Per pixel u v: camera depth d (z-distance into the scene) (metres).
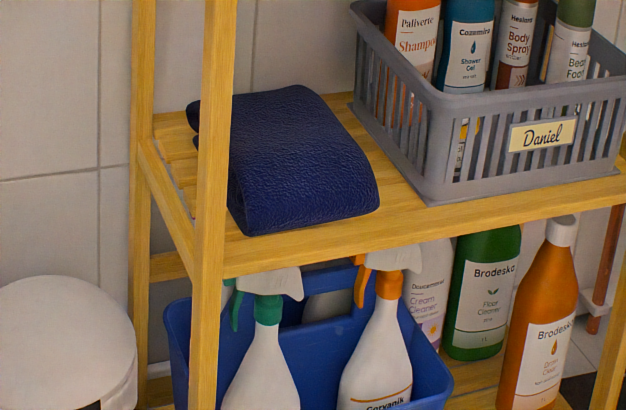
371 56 1.223
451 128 1.094
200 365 1.035
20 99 1.181
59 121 1.211
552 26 1.396
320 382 1.303
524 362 1.332
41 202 1.241
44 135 1.210
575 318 1.713
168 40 1.228
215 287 1.005
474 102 1.081
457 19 1.246
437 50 1.391
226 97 0.931
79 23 1.175
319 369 1.294
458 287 1.435
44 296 1.117
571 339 1.666
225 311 1.205
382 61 1.192
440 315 1.432
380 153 1.220
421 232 1.088
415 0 1.192
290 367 1.273
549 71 1.261
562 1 1.224
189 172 1.137
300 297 1.147
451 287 1.453
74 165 1.240
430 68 1.249
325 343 1.281
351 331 1.291
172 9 1.215
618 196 1.192
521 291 1.318
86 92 1.211
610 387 1.323
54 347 1.059
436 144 1.104
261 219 1.033
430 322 1.424
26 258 1.262
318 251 1.043
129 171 1.253
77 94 1.207
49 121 1.206
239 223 1.056
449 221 1.109
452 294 1.450
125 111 1.241
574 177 1.201
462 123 1.166
